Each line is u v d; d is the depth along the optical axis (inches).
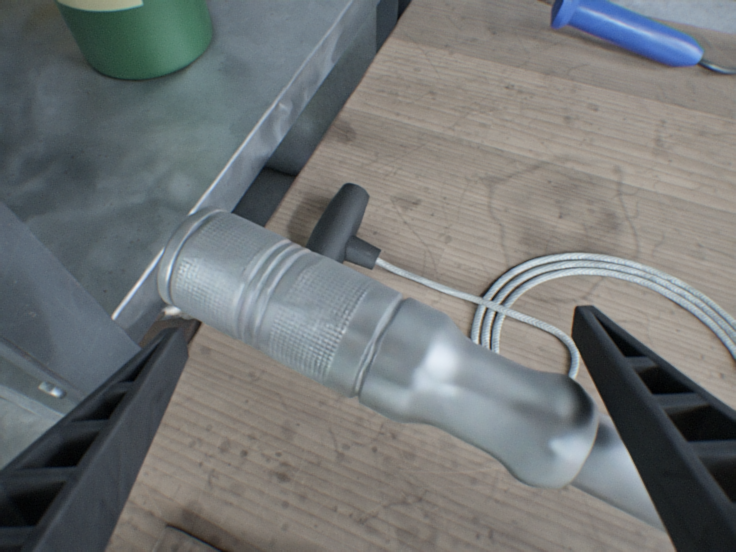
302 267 4.46
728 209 12.37
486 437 4.12
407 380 4.08
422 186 12.90
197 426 9.82
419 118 14.20
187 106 12.85
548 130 13.88
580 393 4.09
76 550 3.13
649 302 11.08
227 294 4.42
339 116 14.30
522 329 10.78
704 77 14.93
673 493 3.12
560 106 14.37
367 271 11.60
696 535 2.90
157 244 10.63
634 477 3.91
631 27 14.38
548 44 15.85
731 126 13.85
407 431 9.71
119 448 3.67
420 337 4.15
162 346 4.55
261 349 4.59
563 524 8.83
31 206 11.21
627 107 14.31
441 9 16.92
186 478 9.32
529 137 13.75
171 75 13.49
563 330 10.76
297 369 4.53
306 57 13.81
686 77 14.94
